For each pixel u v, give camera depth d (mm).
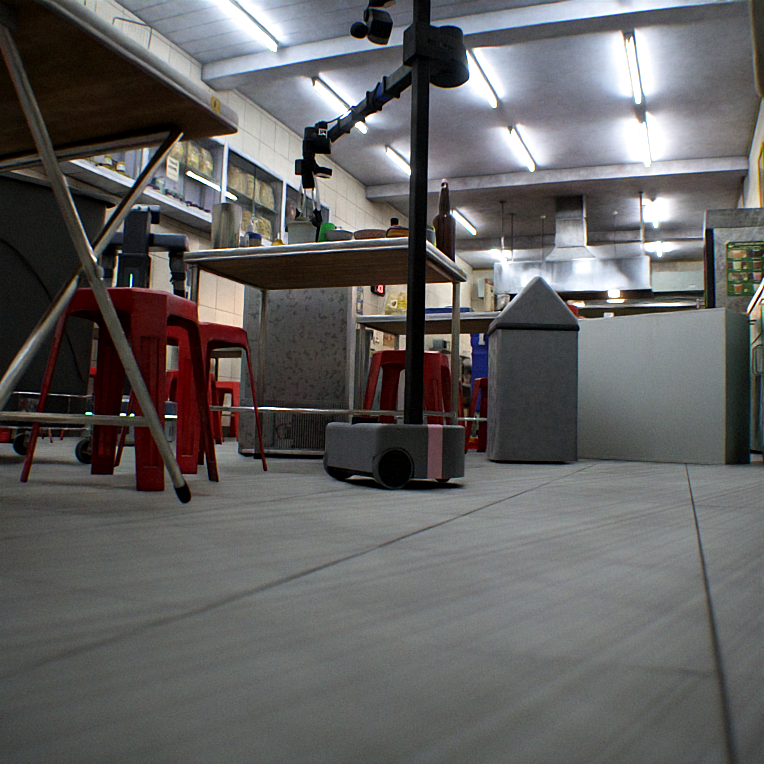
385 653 513
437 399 2920
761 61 1106
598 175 9032
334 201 9264
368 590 715
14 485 1574
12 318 2208
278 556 880
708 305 5601
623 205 10611
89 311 1755
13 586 653
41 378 2276
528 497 1728
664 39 5932
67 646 491
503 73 6719
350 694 430
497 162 9077
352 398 3638
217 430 4830
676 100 7075
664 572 820
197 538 989
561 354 3382
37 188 2261
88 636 518
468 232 12457
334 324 3342
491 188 9586
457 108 7536
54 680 424
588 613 636
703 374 3659
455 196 10509
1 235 2177
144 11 5725
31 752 325
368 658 500
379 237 2571
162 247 4194
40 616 561
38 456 2685
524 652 522
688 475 2649
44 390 1687
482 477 2386
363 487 1895
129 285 4040
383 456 1849
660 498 1736
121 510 1248
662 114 7425
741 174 8586
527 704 417
